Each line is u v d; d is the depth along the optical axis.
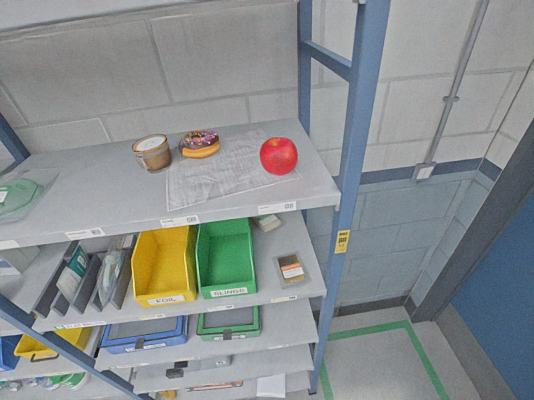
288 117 0.818
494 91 0.827
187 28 0.633
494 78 0.797
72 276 0.691
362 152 0.427
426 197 1.119
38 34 0.601
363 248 1.304
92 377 1.175
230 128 0.759
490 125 0.914
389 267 1.449
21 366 0.916
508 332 1.139
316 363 1.100
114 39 0.628
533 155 0.854
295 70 0.728
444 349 1.556
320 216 1.119
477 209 1.074
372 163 0.969
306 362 1.163
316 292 0.705
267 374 1.138
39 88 0.676
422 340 1.612
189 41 0.652
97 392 1.125
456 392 1.378
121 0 0.267
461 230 1.182
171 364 1.072
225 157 0.624
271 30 0.657
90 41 0.624
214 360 1.098
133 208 0.502
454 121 0.887
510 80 0.810
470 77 0.788
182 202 0.501
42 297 0.694
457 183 1.086
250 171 0.566
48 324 0.683
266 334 0.952
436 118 0.872
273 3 0.620
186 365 1.037
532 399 1.047
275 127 0.737
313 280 0.730
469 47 0.708
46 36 0.604
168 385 1.132
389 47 0.711
